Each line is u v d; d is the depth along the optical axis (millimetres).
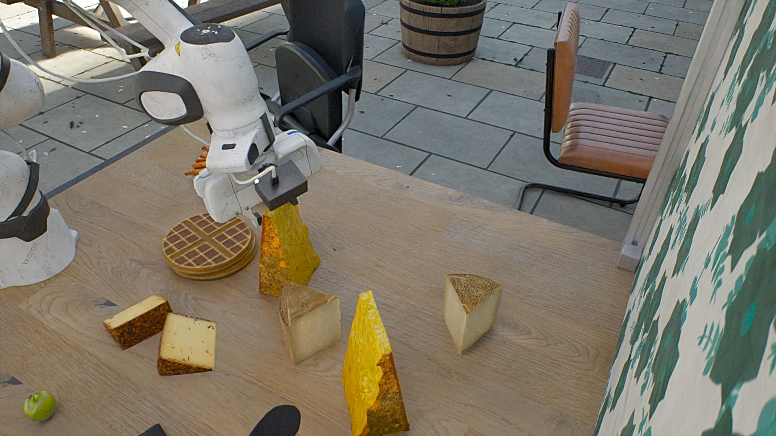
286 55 2032
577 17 1952
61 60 3612
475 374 865
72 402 806
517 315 967
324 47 2090
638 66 3748
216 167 752
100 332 913
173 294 987
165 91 722
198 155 1369
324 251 1091
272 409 804
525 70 3635
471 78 3506
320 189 1263
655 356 505
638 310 781
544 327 946
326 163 1353
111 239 1105
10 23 4191
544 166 2677
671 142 930
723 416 258
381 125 2972
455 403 822
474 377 860
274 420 790
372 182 1290
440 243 1119
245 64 730
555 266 1071
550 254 1099
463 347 887
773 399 207
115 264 1046
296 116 2173
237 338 911
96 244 1091
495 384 851
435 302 987
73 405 802
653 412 423
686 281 483
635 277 1027
